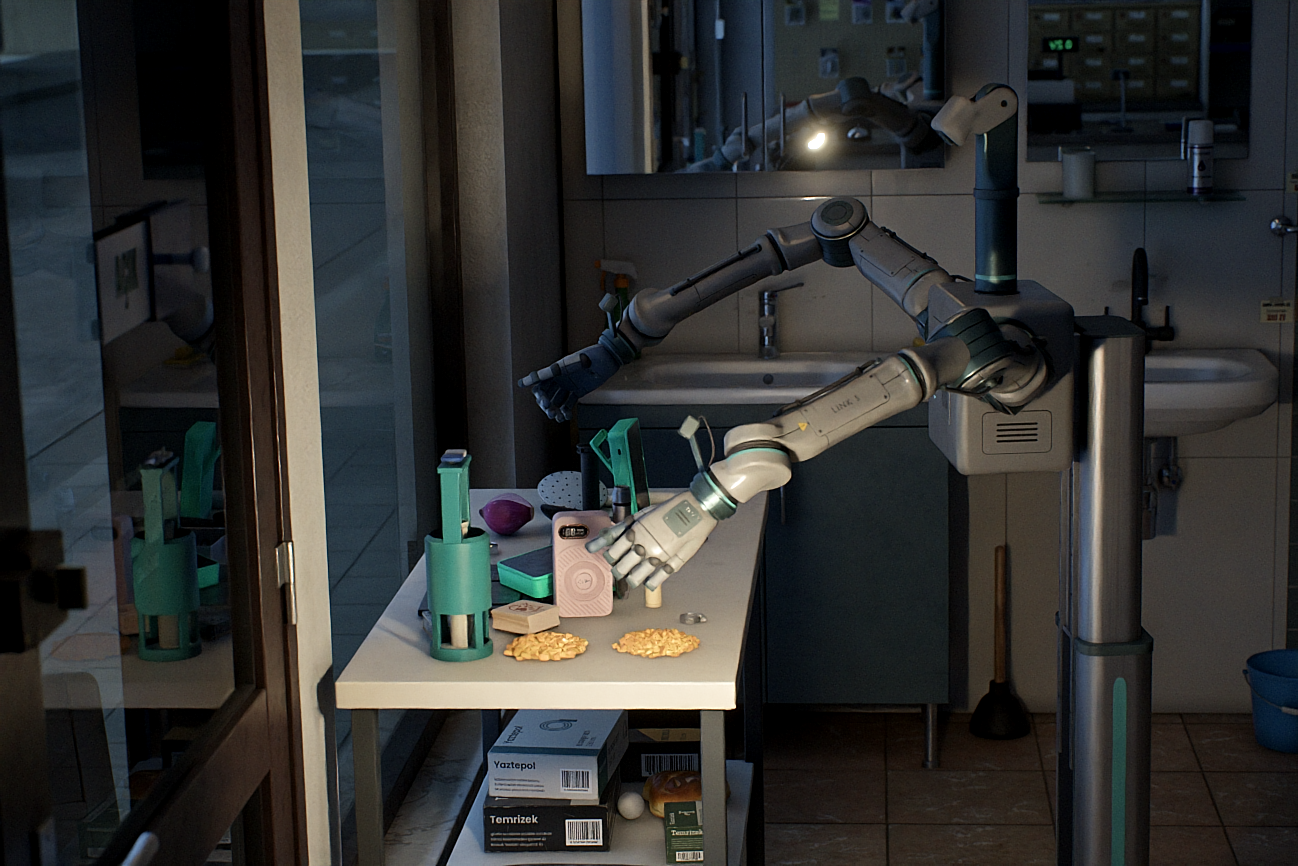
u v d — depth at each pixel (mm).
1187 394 5386
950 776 5582
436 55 4913
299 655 3193
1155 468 5866
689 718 6023
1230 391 5386
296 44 3200
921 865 5071
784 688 5571
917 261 4049
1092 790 3831
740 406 5455
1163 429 5468
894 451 5448
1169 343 5807
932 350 3236
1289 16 5645
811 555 5507
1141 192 5745
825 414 3173
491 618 3530
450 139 4943
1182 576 5911
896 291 4037
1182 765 5620
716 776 3254
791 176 5800
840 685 5560
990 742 5802
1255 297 5772
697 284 4152
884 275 4059
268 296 3038
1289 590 5898
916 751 5752
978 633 5976
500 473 5123
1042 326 3654
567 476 4194
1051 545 5921
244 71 2943
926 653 5530
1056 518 5907
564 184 5844
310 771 3251
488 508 3974
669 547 3141
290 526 3130
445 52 4910
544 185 5605
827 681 5560
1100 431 3735
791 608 5534
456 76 4973
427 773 4537
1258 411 5445
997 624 5824
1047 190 5761
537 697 3236
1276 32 5654
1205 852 5107
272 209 3048
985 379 3273
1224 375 5654
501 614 3448
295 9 3196
